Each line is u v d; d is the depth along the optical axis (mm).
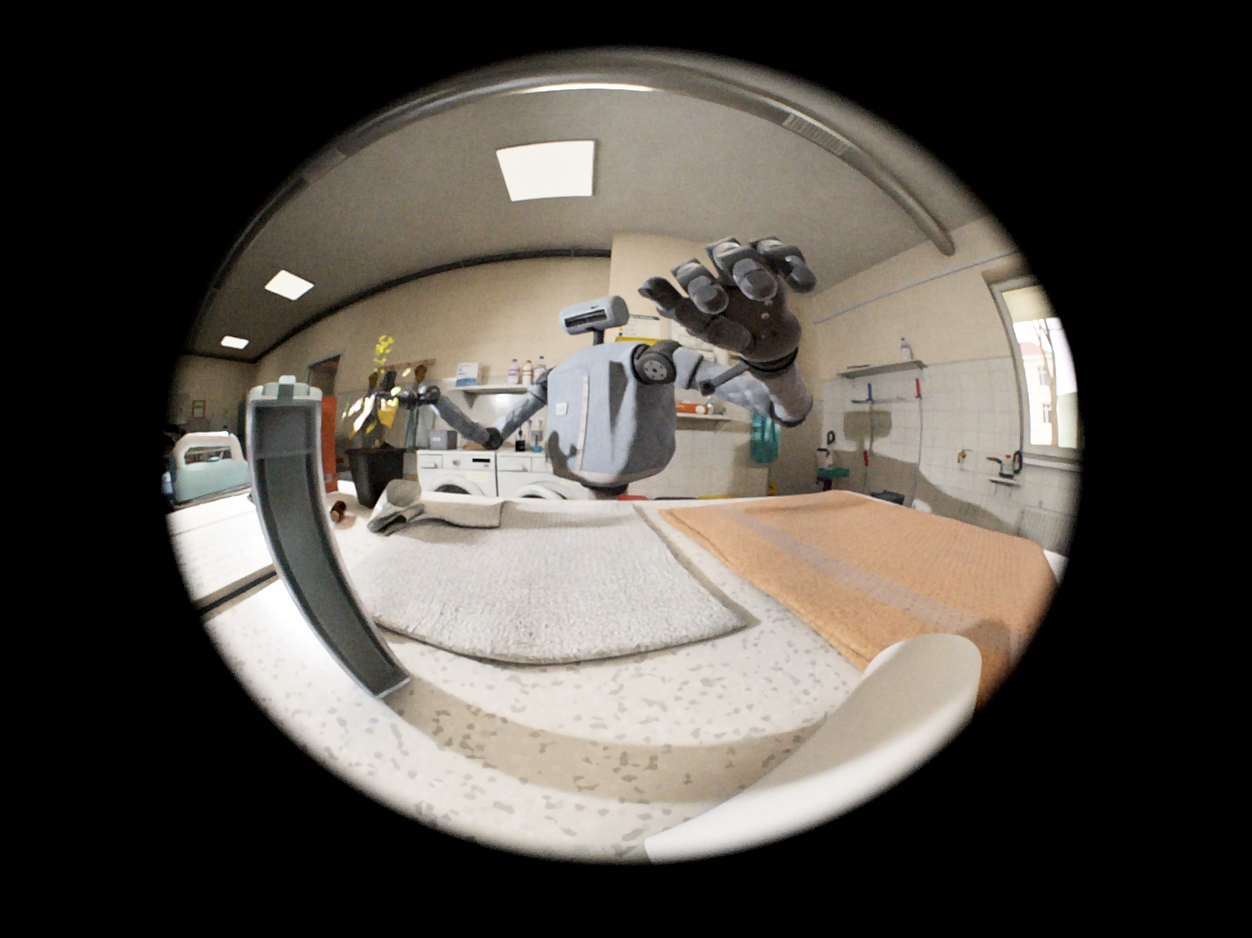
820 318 2082
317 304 1199
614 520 320
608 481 669
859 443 1809
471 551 205
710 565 211
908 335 1037
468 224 1166
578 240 1673
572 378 740
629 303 1632
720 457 1810
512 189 861
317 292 996
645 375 634
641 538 263
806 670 71
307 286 763
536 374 1852
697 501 437
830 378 2135
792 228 1094
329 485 272
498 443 871
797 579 154
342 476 1528
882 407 1504
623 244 1563
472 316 1880
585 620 131
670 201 1112
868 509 304
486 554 205
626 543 252
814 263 1463
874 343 1451
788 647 94
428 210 807
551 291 1930
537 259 1868
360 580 106
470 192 781
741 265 76
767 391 349
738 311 156
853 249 1004
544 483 1534
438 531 234
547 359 2003
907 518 232
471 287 1834
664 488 1793
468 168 518
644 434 669
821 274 1594
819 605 115
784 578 160
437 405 650
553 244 1705
